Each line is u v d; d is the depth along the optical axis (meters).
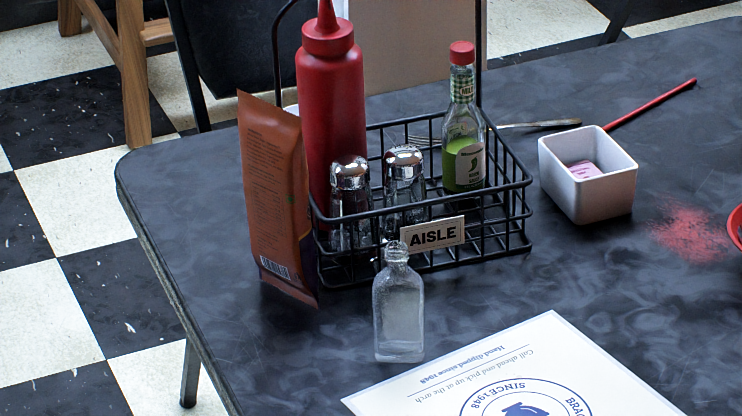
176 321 2.881
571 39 3.624
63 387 2.750
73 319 2.895
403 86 2.100
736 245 1.602
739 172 1.784
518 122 1.880
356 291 1.640
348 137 1.653
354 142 1.660
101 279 2.985
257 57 2.365
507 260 1.673
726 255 1.666
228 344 1.581
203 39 2.337
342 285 1.642
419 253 1.687
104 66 3.601
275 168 1.541
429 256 1.683
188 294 1.646
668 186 1.768
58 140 3.366
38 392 2.742
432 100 1.925
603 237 1.698
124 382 2.755
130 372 2.775
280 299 1.634
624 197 1.713
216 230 1.732
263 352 1.570
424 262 1.675
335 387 1.526
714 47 2.000
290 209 1.554
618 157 1.733
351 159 1.622
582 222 1.711
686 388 1.508
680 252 1.673
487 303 1.618
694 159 1.807
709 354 1.545
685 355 1.545
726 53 1.988
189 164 1.835
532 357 1.548
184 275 1.671
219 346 1.579
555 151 1.763
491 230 1.711
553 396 1.503
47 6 3.752
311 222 1.579
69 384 2.756
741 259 1.660
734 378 1.517
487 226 1.721
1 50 3.673
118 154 3.316
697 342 1.559
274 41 1.658
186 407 2.696
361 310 1.616
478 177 1.735
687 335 1.568
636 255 1.672
